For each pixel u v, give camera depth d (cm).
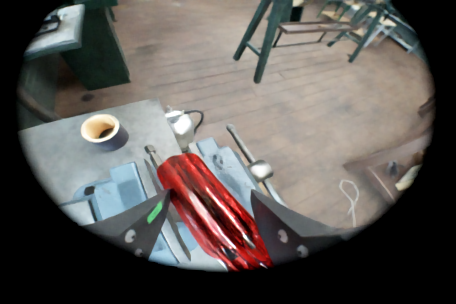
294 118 147.3
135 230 6.1
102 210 12.2
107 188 13.4
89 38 98.7
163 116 32.9
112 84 140.7
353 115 159.4
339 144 136.3
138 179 14.3
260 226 8.5
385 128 154.7
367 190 113.2
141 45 183.5
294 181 112.7
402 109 177.4
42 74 116.0
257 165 23.2
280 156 123.3
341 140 139.1
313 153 128.2
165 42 192.2
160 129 31.1
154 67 164.1
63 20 46.1
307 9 336.8
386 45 290.3
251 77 173.5
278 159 121.6
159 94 144.2
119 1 253.8
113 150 27.4
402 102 185.7
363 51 251.9
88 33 95.7
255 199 9.5
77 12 49.9
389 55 263.3
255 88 164.1
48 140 26.4
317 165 122.2
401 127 158.8
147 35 197.4
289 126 141.3
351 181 116.8
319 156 127.1
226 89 158.2
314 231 5.6
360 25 333.8
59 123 28.7
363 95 181.2
